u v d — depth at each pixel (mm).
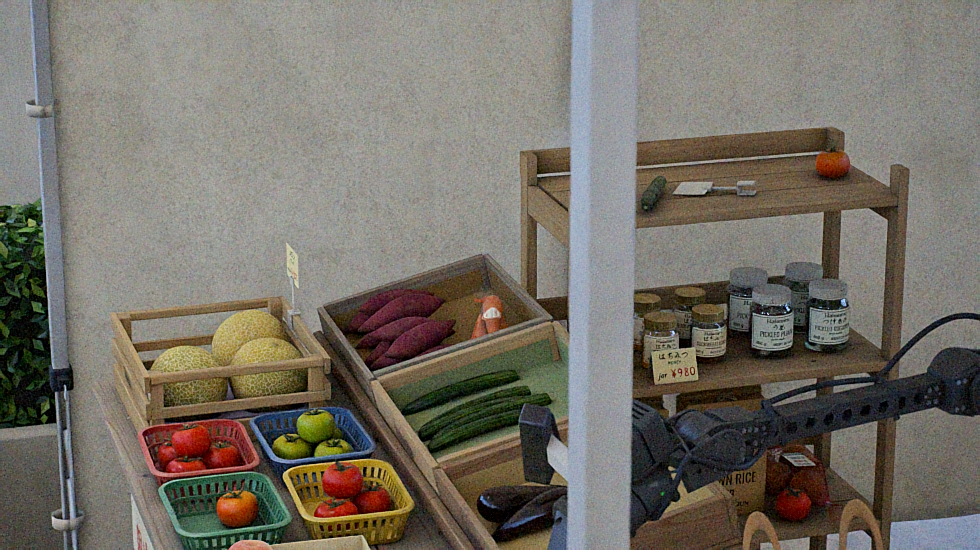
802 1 4707
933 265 4958
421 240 4606
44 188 4300
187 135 4422
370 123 4504
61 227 4365
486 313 4096
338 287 4588
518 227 4677
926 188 4922
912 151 4888
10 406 4815
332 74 4459
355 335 4297
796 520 4535
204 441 3764
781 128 4774
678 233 4776
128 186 4411
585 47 1303
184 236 4490
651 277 4781
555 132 4647
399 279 4609
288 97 4459
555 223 4297
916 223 4926
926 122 4897
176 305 4513
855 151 4834
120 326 4106
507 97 4581
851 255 4902
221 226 4477
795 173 4510
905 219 4379
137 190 4427
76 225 4375
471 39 4515
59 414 4436
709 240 4800
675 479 2615
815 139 4637
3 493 4779
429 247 4618
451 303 4339
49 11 4245
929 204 4932
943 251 4961
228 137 4433
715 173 4509
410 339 4022
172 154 4439
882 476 4534
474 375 3963
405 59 4494
